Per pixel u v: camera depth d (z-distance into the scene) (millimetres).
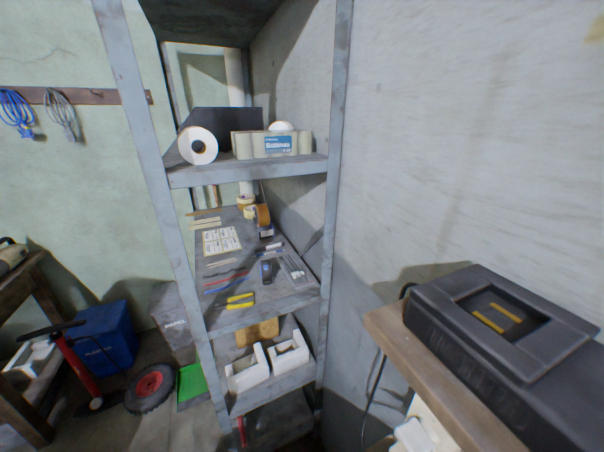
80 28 969
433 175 325
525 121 225
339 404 804
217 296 691
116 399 1254
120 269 1428
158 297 1420
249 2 639
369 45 395
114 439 1108
